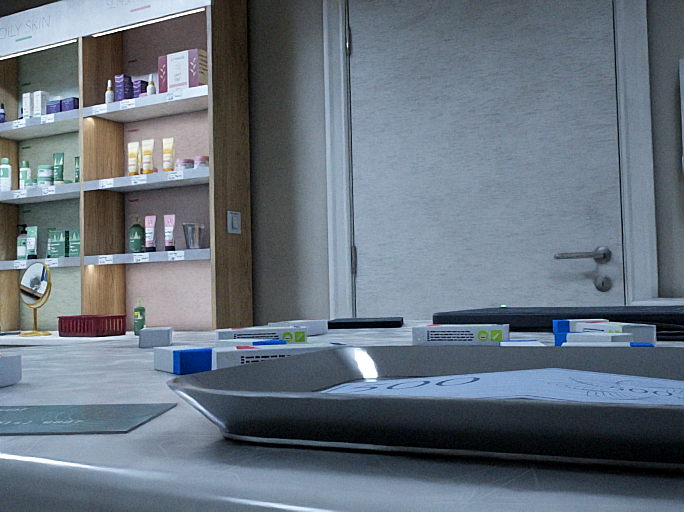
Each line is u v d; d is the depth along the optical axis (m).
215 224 2.651
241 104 2.821
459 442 0.172
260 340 0.442
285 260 2.799
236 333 0.547
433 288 2.520
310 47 2.775
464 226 2.476
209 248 2.931
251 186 2.880
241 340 0.446
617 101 2.282
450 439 0.172
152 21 2.833
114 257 2.860
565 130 2.333
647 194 2.200
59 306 3.303
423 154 2.550
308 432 0.187
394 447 0.180
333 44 2.711
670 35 2.204
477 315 0.687
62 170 3.079
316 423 0.183
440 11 2.536
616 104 2.265
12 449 0.197
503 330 0.510
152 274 3.061
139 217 3.102
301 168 2.778
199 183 2.937
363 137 2.658
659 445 0.153
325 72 2.717
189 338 0.690
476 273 2.452
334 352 0.309
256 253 2.860
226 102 2.739
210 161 2.662
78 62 3.291
